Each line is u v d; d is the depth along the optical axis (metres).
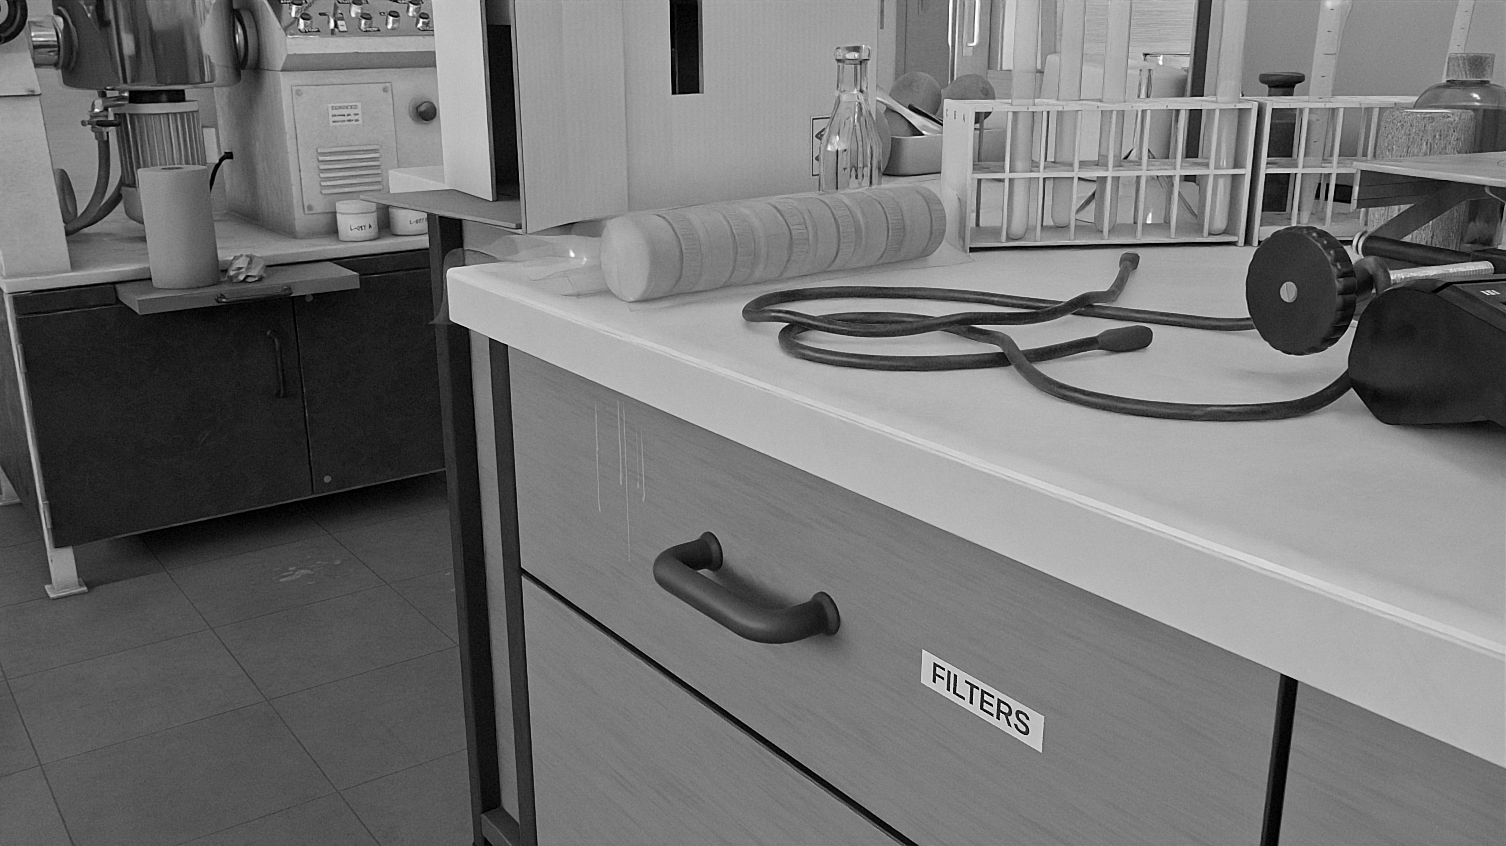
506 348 0.880
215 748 2.036
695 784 0.771
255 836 1.817
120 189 2.885
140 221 2.769
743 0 1.124
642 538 0.771
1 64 2.415
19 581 2.641
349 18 2.773
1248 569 0.404
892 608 0.595
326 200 2.834
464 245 1.452
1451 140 0.793
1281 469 0.487
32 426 2.477
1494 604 0.376
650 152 1.089
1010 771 0.551
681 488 0.726
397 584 2.618
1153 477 0.480
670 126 1.097
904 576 0.584
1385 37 1.108
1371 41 1.118
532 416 0.863
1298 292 0.578
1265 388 0.592
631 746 0.829
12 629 2.435
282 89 2.733
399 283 2.814
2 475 3.042
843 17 1.210
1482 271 0.622
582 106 1.020
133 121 2.711
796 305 0.764
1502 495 0.460
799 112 1.196
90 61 2.579
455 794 1.913
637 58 1.060
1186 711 0.471
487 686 1.602
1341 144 1.155
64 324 2.458
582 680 0.870
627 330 0.694
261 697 2.187
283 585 2.616
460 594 1.565
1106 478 0.479
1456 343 0.497
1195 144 1.269
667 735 0.788
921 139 1.345
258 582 2.630
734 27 1.123
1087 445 0.516
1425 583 0.390
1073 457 0.502
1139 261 0.892
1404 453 0.504
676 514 0.735
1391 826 0.413
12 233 2.416
